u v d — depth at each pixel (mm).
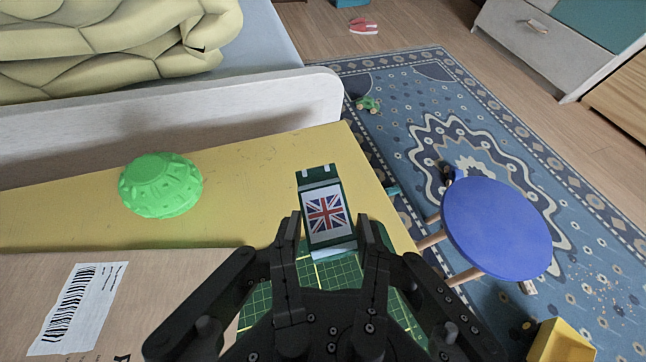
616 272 842
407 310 245
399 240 288
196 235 266
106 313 214
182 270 239
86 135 344
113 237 255
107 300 220
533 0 1361
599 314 758
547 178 1049
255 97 397
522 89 1429
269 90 396
